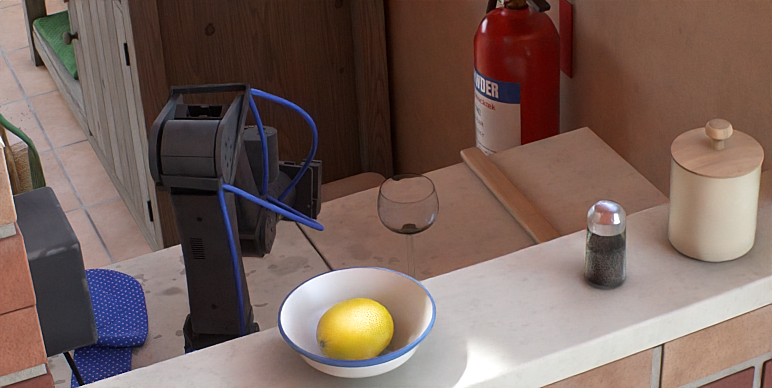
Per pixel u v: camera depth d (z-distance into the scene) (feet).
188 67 10.914
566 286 5.041
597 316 4.901
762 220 5.287
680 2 7.609
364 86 11.429
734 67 7.317
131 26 10.415
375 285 4.902
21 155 6.398
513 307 4.965
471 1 9.920
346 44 11.365
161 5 10.593
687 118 7.854
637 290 5.001
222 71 11.044
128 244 12.459
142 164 11.282
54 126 14.103
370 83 11.438
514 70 8.536
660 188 8.310
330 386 4.691
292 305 4.803
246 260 7.128
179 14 10.684
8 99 14.586
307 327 4.833
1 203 3.725
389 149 11.794
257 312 6.799
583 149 7.765
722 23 7.309
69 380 6.468
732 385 5.202
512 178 7.579
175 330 6.721
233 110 5.452
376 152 11.758
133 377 4.770
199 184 5.323
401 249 7.135
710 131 4.962
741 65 7.256
